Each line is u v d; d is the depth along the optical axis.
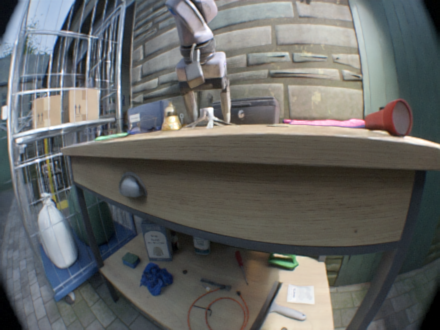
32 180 1.548
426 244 0.348
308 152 0.155
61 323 0.361
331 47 0.553
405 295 0.327
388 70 0.427
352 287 0.644
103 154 0.306
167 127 0.543
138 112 0.827
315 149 0.151
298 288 0.539
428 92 0.288
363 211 0.161
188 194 0.266
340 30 0.508
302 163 0.159
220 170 0.235
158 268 0.673
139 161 0.302
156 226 0.731
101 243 0.896
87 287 0.706
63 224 0.646
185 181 0.263
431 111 0.294
